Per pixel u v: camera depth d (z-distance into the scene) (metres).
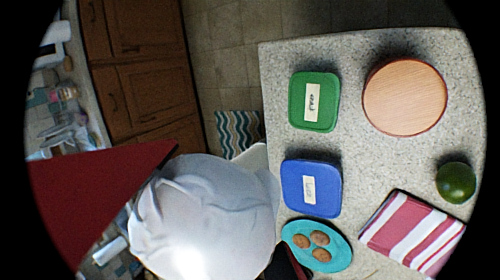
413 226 0.377
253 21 1.343
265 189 0.103
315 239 0.518
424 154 0.337
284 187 0.463
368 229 0.428
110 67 1.108
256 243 0.087
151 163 0.065
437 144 0.320
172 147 0.089
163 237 0.079
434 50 0.279
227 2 1.385
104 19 1.036
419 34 0.283
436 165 0.331
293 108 0.392
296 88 0.375
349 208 0.453
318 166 0.400
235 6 1.366
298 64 0.400
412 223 0.376
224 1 1.393
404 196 0.368
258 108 1.567
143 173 0.057
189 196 0.083
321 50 0.369
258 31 1.351
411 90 0.244
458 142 0.300
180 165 0.093
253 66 1.463
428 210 0.347
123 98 1.215
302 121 0.392
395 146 0.360
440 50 0.274
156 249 0.080
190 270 0.080
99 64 1.068
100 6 1.000
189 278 0.081
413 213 0.367
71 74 1.048
